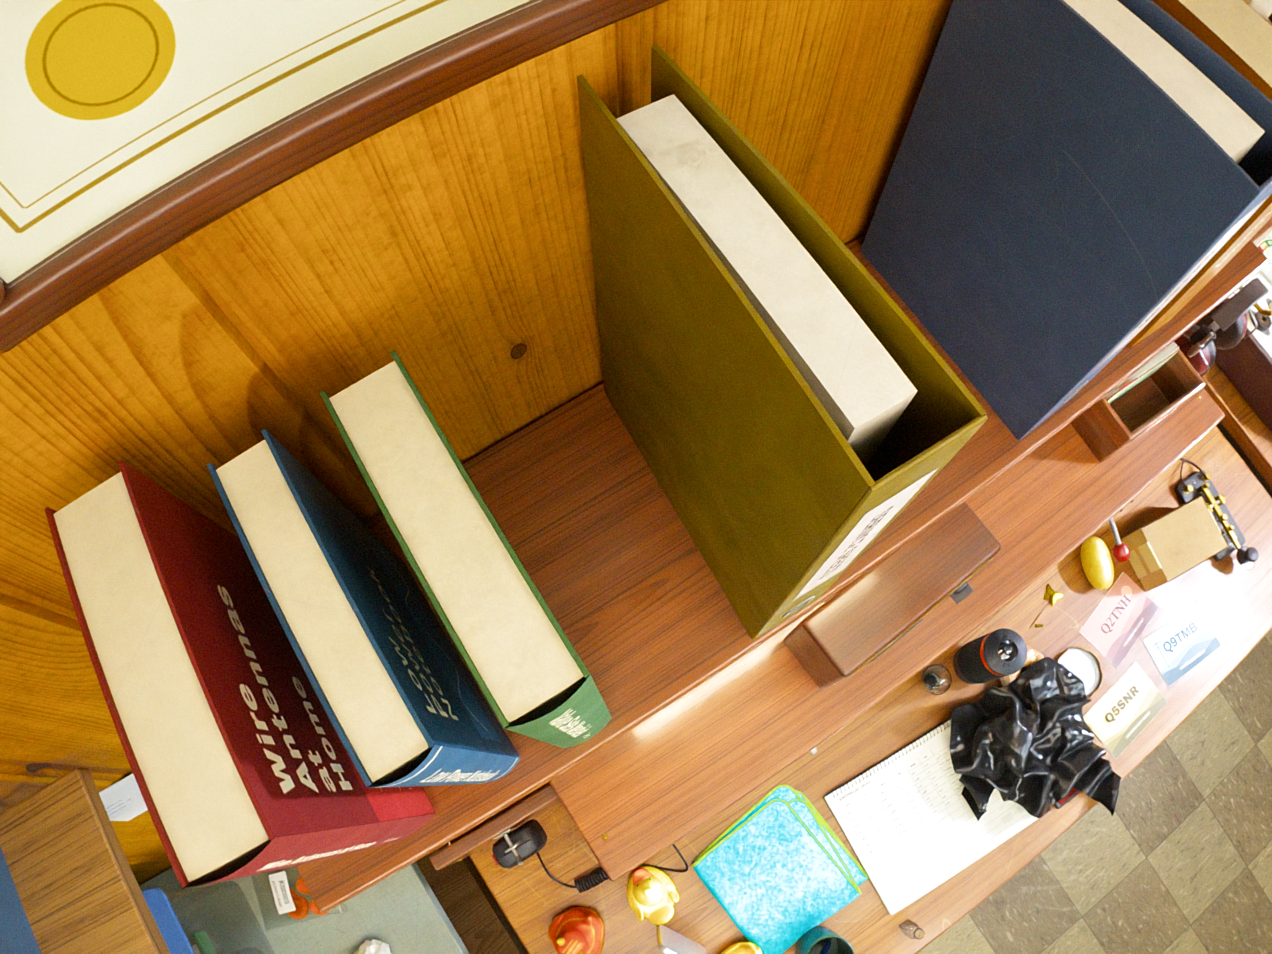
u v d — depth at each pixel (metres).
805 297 0.289
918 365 0.282
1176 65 0.343
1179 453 1.042
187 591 0.315
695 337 0.344
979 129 0.448
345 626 0.312
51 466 0.335
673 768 0.917
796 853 1.146
